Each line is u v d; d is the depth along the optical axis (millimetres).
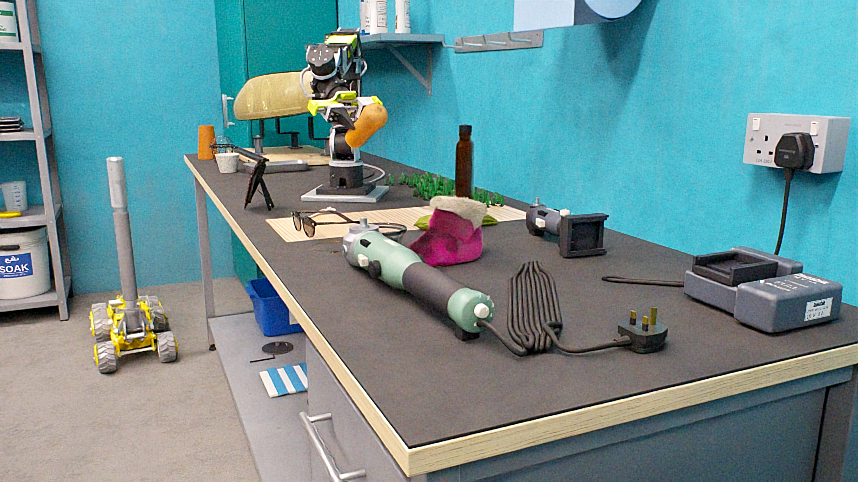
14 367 2907
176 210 4000
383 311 962
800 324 882
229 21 3335
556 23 1287
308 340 1097
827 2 993
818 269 1048
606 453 814
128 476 2116
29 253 3415
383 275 1019
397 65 2577
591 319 930
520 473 765
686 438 867
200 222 2939
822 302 890
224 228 4137
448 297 857
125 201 2769
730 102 1170
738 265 988
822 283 899
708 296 969
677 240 1318
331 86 1575
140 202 3909
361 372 763
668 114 1307
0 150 3571
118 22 3664
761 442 932
